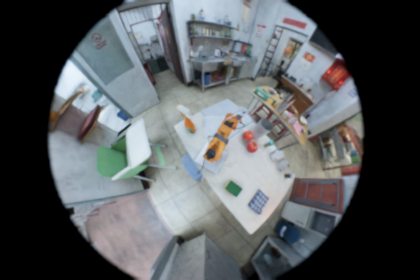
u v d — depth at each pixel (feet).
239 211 1.055
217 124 1.860
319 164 3.015
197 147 1.634
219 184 1.315
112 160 1.360
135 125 1.799
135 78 3.010
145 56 6.462
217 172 1.416
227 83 6.673
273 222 2.036
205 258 0.815
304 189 1.983
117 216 1.847
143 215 2.295
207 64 4.062
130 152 1.450
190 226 2.309
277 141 4.169
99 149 1.041
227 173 1.403
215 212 2.665
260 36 3.170
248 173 1.383
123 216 1.972
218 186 1.299
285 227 1.400
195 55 4.241
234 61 4.556
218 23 2.158
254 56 4.801
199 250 1.145
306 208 1.158
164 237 1.861
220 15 1.829
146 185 2.929
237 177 1.361
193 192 3.101
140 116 5.122
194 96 5.867
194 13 1.471
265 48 3.798
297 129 1.852
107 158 1.211
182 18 1.580
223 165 1.472
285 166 1.163
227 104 2.193
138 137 1.630
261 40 3.432
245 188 1.256
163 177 3.347
